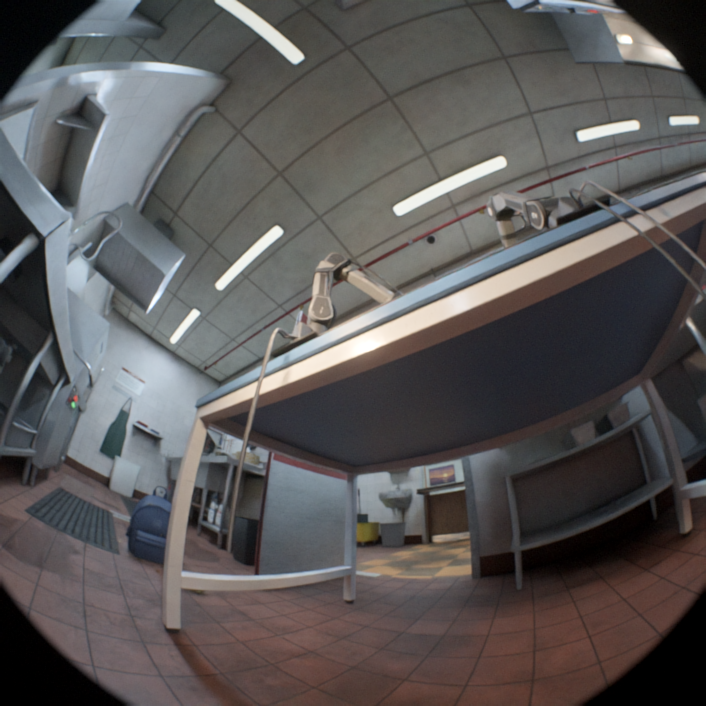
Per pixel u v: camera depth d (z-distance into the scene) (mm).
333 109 1383
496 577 774
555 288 256
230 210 2074
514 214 581
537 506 936
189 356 4080
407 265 2623
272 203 2063
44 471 660
